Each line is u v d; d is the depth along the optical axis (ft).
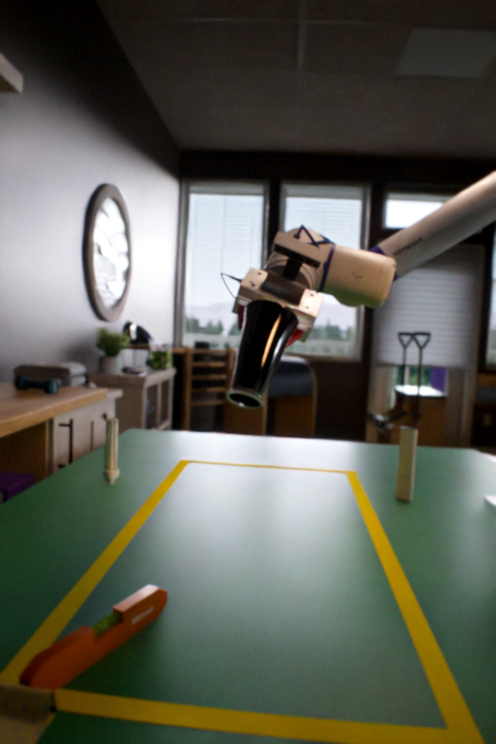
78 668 1.826
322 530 3.399
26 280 7.297
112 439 4.125
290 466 5.047
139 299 13.130
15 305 7.033
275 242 2.802
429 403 14.666
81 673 1.843
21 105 6.801
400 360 16.866
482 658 2.038
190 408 16.087
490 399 16.557
